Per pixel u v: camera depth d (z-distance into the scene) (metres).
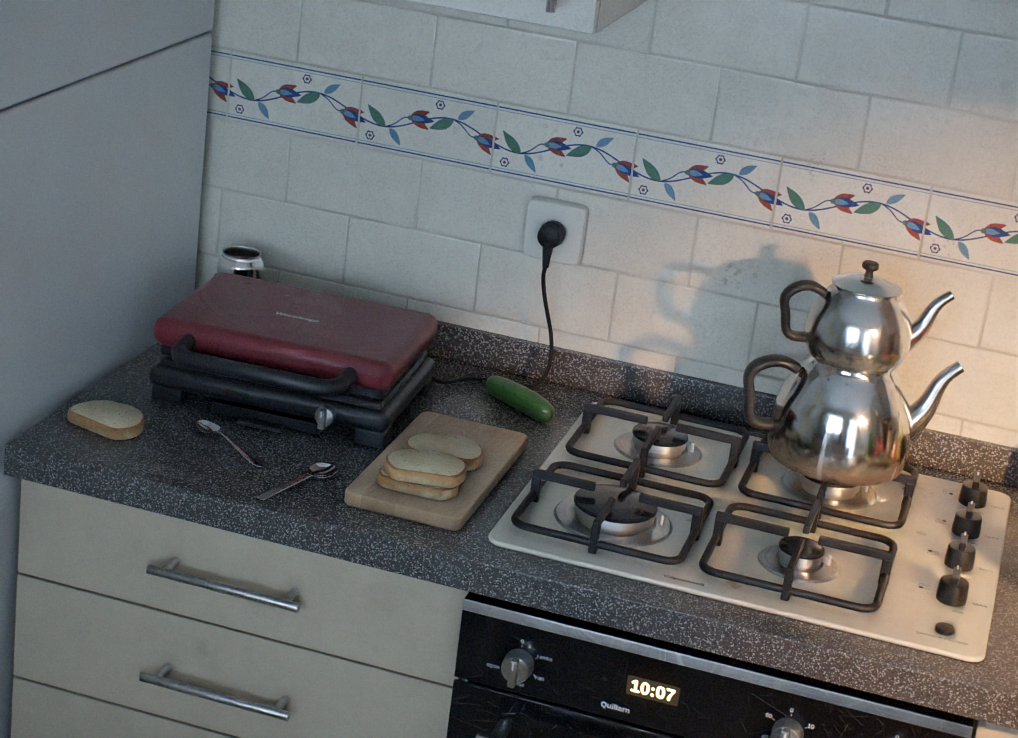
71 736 2.661
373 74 2.890
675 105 2.778
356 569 2.463
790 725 2.295
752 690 2.313
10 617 2.667
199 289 2.772
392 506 2.447
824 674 2.284
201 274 3.064
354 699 2.519
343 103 2.916
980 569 2.504
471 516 2.481
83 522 2.556
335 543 2.414
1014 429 2.779
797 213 2.775
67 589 2.593
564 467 2.612
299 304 2.761
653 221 2.837
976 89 2.657
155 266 2.880
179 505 2.461
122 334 2.821
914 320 2.772
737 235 2.808
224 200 3.016
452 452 2.569
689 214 2.820
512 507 2.503
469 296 2.950
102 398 2.679
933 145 2.695
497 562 2.373
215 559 2.516
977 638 2.328
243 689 2.562
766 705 2.314
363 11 2.866
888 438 2.577
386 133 2.911
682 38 2.748
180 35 2.800
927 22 2.650
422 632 2.463
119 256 2.759
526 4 2.453
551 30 2.797
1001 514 2.673
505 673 2.373
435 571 2.387
